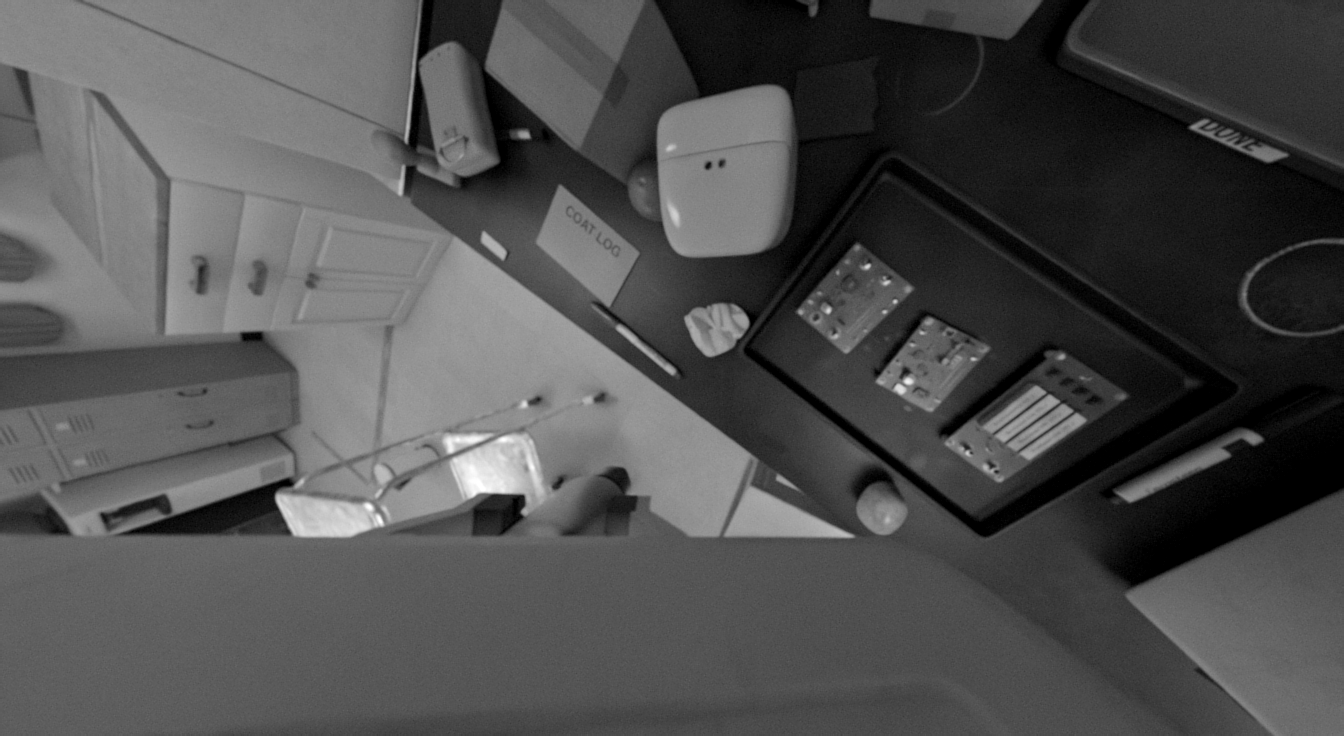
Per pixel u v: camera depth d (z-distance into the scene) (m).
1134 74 0.189
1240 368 0.225
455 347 1.793
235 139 1.054
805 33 0.252
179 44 0.262
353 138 0.371
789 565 0.062
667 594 0.052
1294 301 0.209
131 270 1.080
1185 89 0.185
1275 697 0.185
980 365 0.272
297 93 0.322
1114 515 0.273
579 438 1.673
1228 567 0.228
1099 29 0.202
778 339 0.321
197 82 0.277
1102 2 0.198
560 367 1.581
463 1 0.334
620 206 0.340
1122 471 0.262
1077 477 0.259
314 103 0.334
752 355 0.325
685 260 0.333
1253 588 0.214
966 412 0.285
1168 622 0.236
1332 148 0.174
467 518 0.092
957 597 0.057
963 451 0.279
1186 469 0.239
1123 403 0.248
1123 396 0.234
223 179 0.972
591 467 1.703
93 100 0.855
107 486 2.171
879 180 0.259
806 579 0.058
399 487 1.923
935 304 0.270
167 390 1.949
